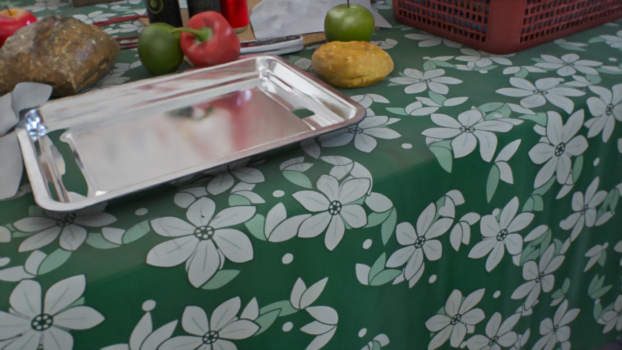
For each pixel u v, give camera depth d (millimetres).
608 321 983
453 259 689
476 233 690
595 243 859
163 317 503
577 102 702
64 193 564
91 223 521
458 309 737
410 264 650
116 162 610
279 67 786
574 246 824
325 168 589
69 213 537
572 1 865
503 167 664
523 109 689
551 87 741
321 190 554
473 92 738
